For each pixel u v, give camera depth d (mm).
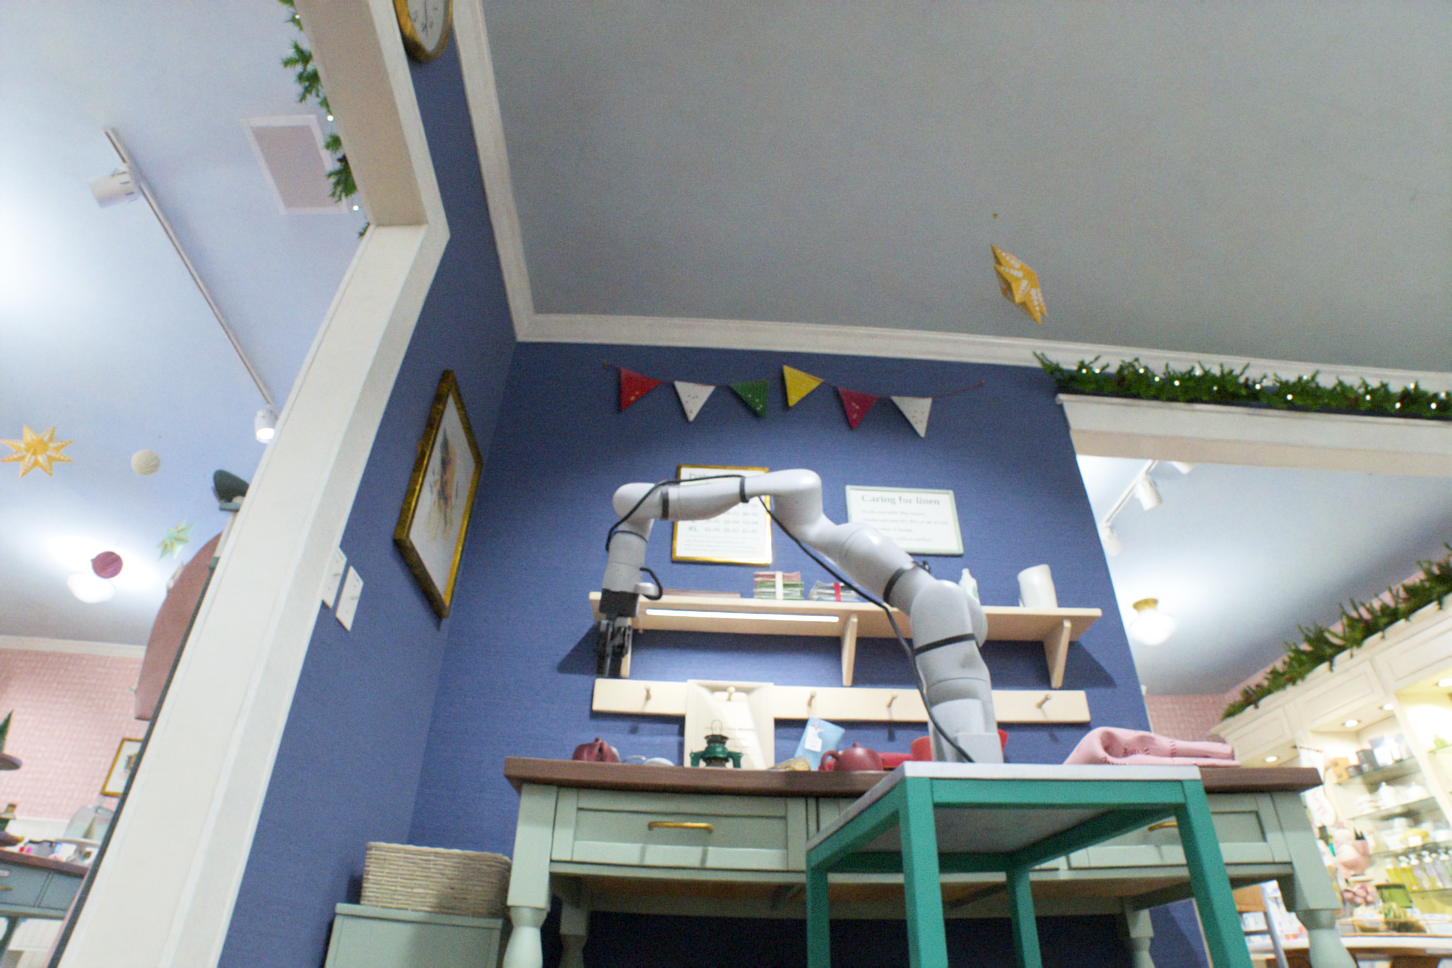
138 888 977
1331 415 2759
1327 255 2448
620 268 2664
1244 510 3756
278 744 1205
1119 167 2239
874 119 2168
